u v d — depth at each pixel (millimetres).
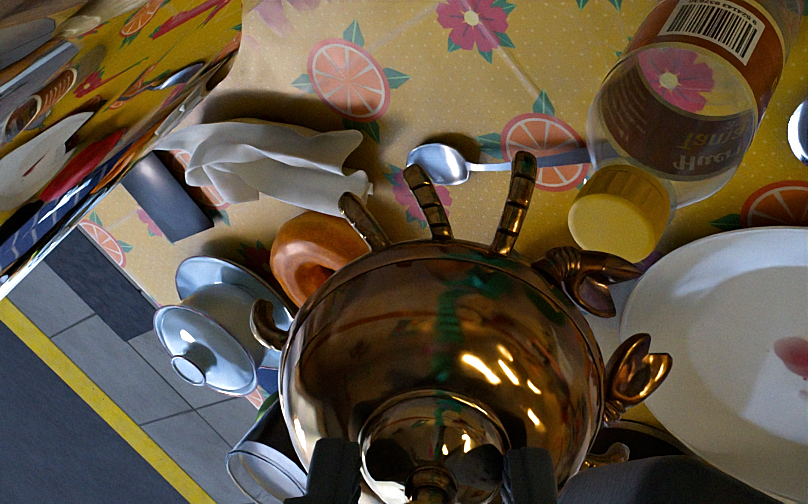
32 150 331
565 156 519
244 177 634
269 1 561
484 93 528
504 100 525
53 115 337
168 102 401
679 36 351
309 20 556
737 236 483
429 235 627
